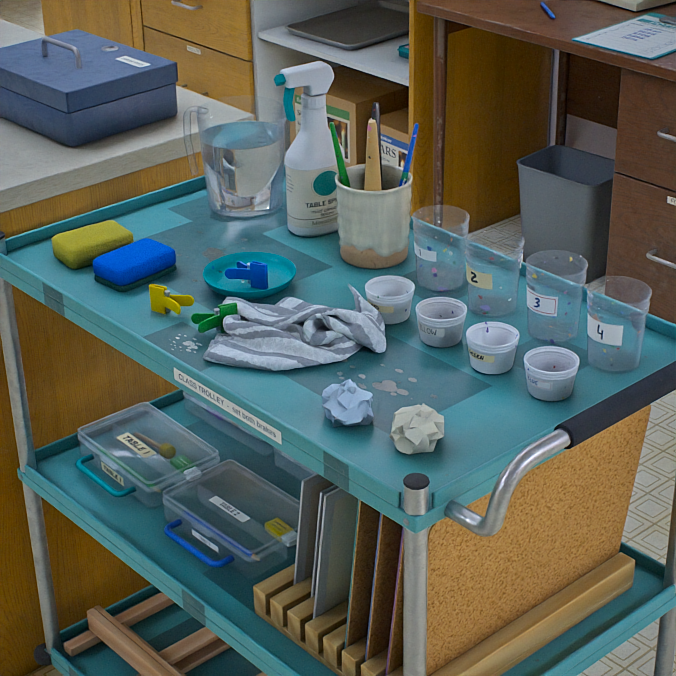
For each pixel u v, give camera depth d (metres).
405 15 4.370
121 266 1.890
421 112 3.863
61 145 2.304
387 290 1.832
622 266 3.449
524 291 1.875
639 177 3.320
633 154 3.311
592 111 4.051
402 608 1.634
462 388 1.655
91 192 2.264
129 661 2.248
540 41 3.379
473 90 3.972
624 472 1.782
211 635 2.299
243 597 1.881
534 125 4.203
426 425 1.520
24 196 2.170
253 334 1.738
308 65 1.953
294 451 1.558
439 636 1.652
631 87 3.252
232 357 1.705
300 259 1.975
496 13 3.533
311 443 1.527
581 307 1.832
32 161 2.243
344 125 4.227
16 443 2.336
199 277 1.930
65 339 2.330
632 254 3.413
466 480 1.464
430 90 3.856
